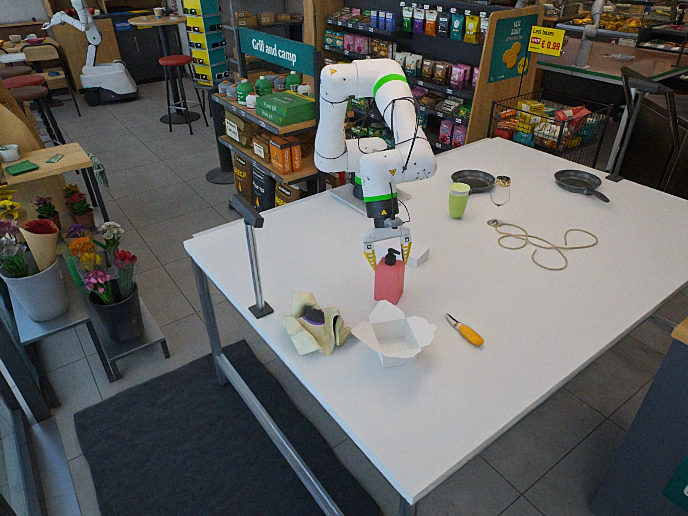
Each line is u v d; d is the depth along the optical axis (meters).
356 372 1.313
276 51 2.936
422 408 1.210
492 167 2.447
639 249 1.801
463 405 1.216
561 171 2.305
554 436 2.079
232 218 3.723
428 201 2.145
